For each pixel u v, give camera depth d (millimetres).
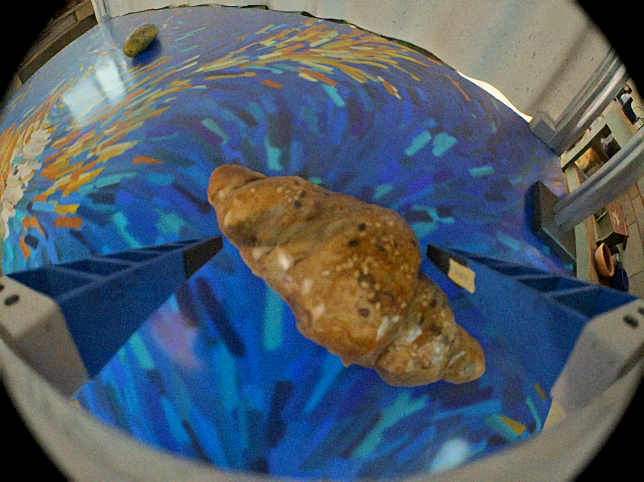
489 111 219
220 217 103
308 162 152
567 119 175
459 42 221
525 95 218
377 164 158
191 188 136
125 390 86
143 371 92
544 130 210
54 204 119
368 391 103
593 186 106
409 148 168
